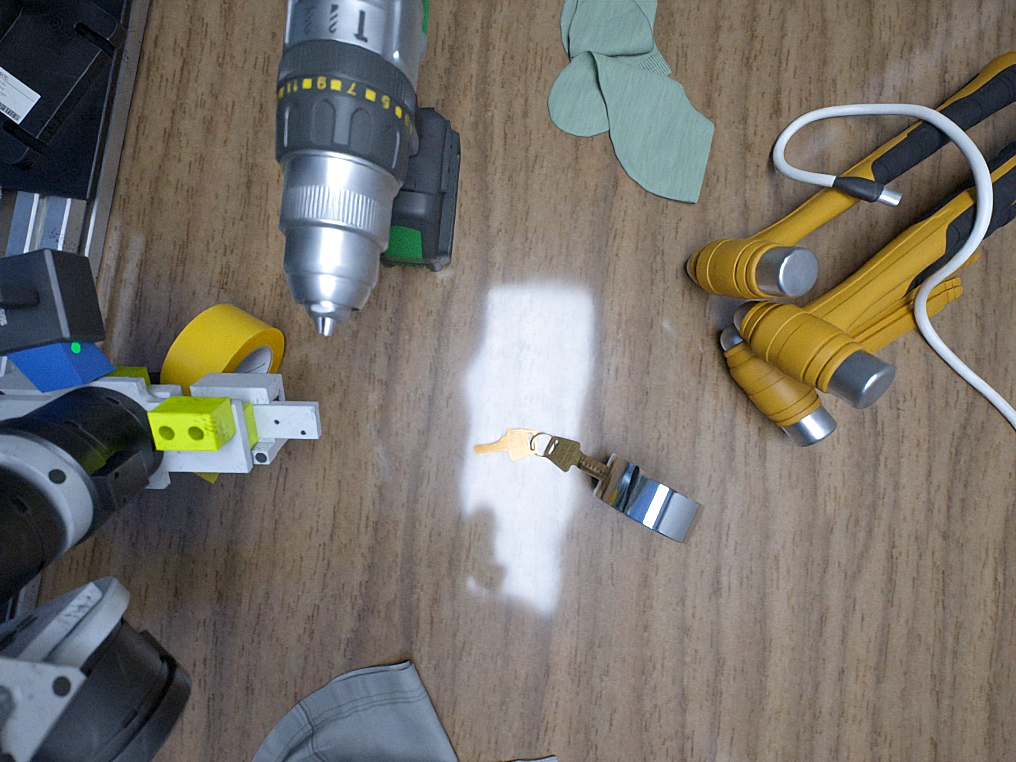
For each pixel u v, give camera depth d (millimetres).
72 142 372
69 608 192
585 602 406
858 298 341
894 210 423
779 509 411
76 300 239
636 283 418
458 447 410
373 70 197
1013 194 349
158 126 420
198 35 424
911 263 344
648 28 407
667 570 407
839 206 371
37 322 231
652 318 417
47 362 239
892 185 424
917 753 403
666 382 414
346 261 202
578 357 415
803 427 375
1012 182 350
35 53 364
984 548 411
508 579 406
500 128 423
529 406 412
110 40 367
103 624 193
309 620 403
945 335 418
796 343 328
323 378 412
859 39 429
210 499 407
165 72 422
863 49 429
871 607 408
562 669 403
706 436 413
